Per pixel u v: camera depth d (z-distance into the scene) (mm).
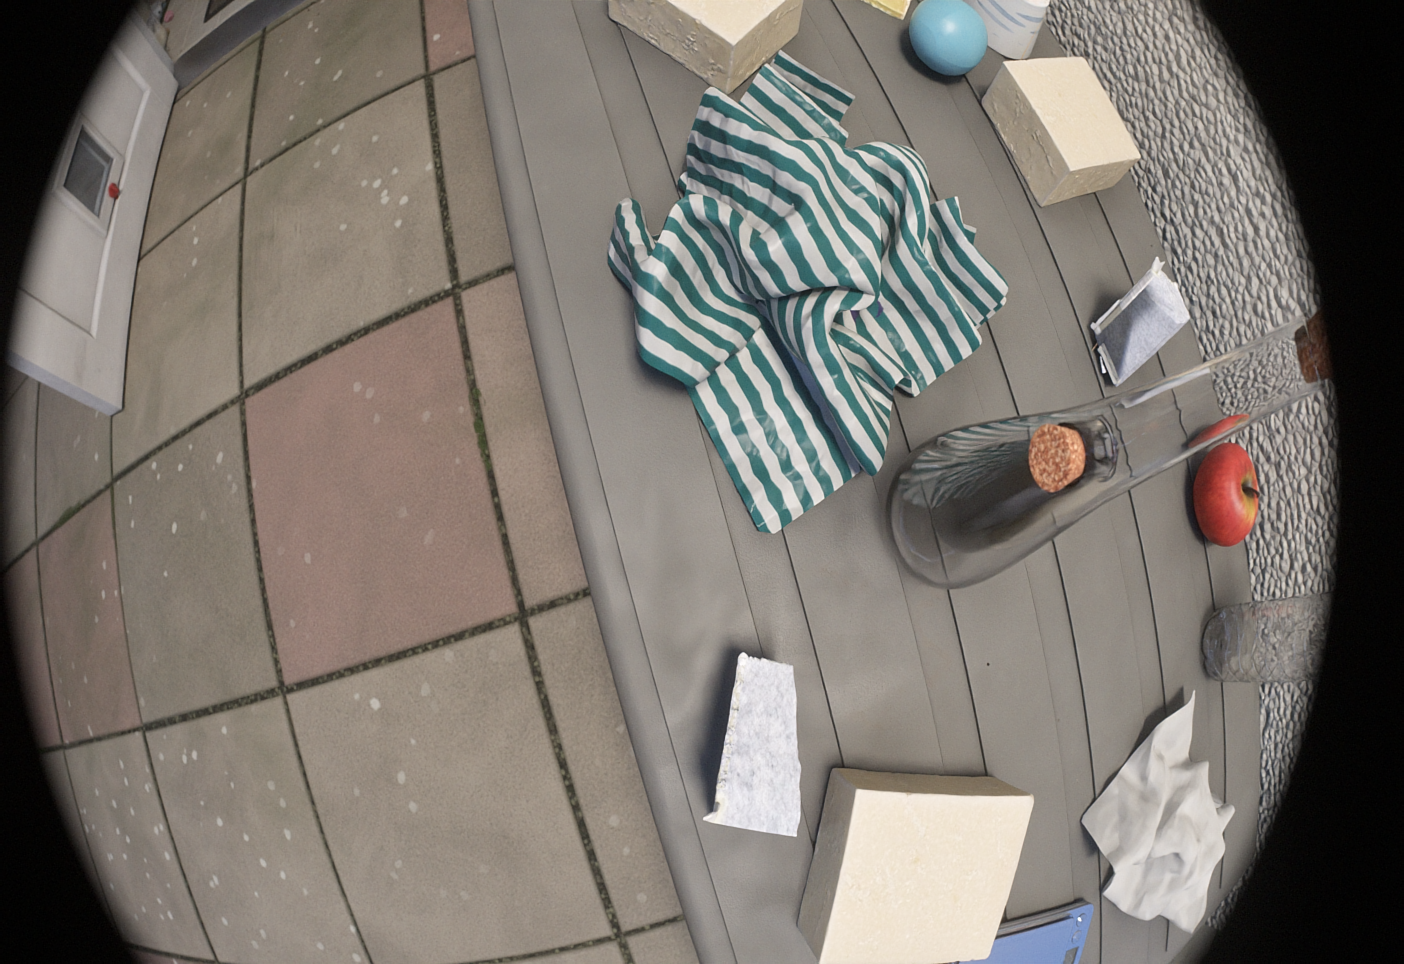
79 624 844
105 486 898
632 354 354
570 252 363
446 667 870
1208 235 345
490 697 865
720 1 341
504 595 888
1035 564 343
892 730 325
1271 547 332
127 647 848
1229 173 293
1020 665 331
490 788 845
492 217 979
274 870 802
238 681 852
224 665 855
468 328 948
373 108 1018
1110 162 336
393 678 865
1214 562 342
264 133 1017
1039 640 333
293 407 924
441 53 1039
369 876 812
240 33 1065
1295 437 286
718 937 308
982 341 364
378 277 960
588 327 356
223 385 929
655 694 330
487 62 392
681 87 384
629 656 333
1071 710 329
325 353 944
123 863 763
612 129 381
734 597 335
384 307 952
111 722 818
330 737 846
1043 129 339
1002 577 339
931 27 350
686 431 348
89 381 786
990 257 371
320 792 831
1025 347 362
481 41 396
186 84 1055
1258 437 337
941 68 372
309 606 877
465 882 819
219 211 986
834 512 343
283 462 910
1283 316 275
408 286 957
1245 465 294
